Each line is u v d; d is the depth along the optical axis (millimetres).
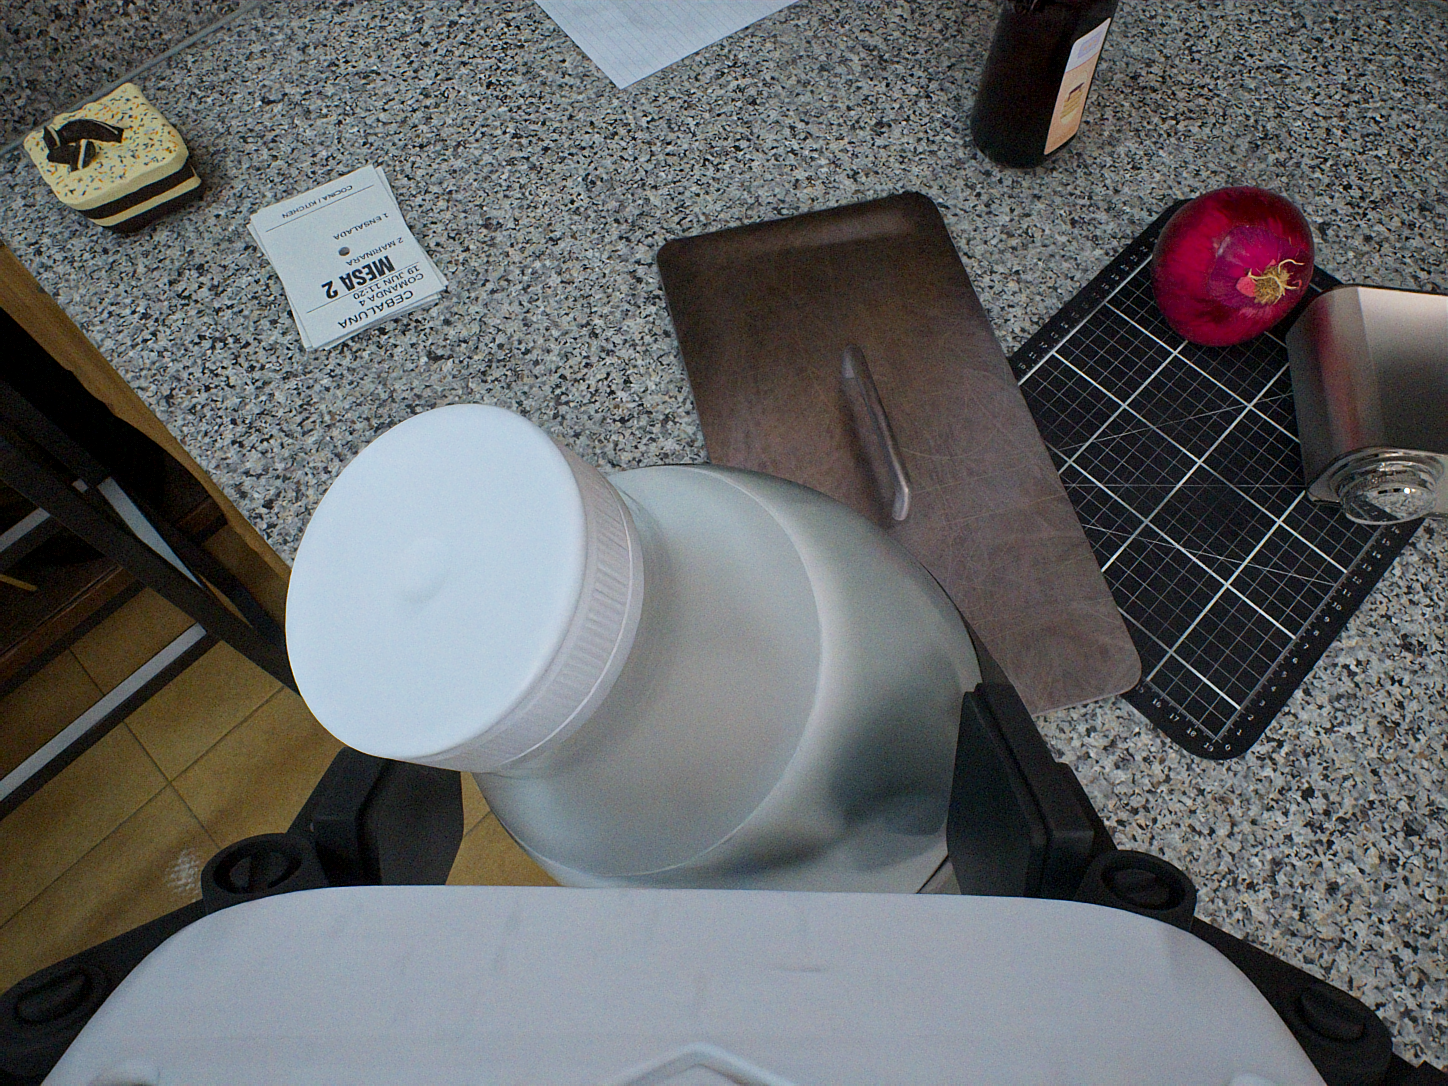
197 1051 72
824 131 647
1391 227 614
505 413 109
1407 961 431
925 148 641
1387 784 465
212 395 558
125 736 1337
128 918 1236
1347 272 598
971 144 642
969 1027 76
